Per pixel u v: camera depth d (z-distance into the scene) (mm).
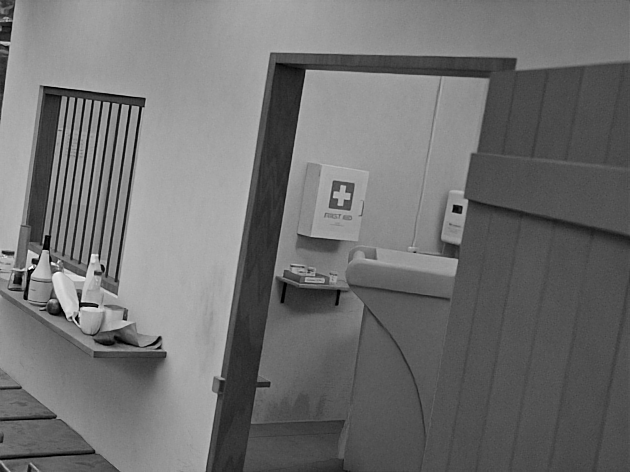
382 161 6629
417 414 5049
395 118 6632
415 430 5056
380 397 5049
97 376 4019
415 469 5073
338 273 6572
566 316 1839
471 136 7056
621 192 1684
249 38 3259
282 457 5787
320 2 2943
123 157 4123
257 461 5644
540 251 1965
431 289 4959
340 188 6268
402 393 5043
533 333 1949
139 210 3828
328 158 6370
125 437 3769
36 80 4863
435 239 7022
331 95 6302
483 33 2377
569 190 1849
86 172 5444
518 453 1946
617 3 2066
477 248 2244
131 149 5580
